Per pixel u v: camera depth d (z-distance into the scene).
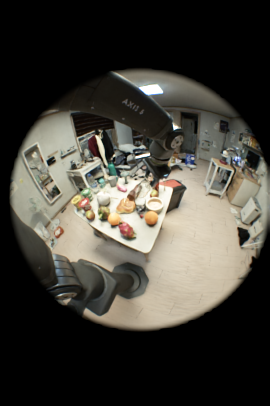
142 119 0.107
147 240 0.494
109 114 0.083
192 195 1.738
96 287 0.182
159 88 0.892
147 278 0.780
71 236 1.262
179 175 2.355
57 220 1.496
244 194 1.083
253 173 0.854
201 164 2.928
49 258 0.089
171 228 1.278
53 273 0.076
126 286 0.461
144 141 3.816
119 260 1.001
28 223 0.917
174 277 0.774
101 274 0.263
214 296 0.415
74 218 1.566
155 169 0.284
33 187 1.004
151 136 0.157
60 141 1.280
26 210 0.878
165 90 1.017
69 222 1.494
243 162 0.922
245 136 0.944
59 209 1.727
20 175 0.644
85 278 0.183
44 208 1.330
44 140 0.911
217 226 1.142
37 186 1.094
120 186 0.825
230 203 1.422
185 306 0.453
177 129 0.155
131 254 1.057
